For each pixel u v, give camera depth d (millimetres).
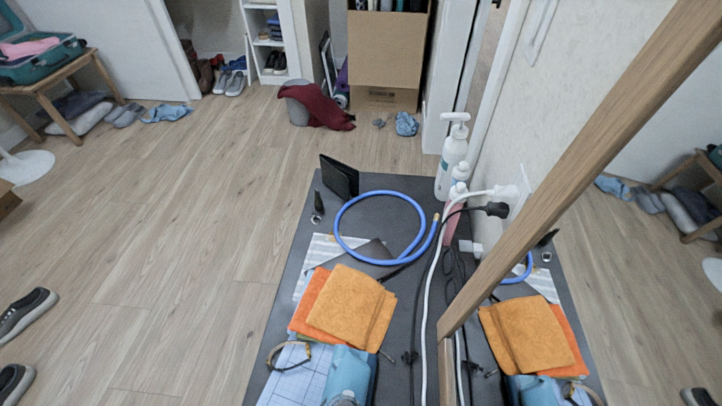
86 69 2487
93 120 2376
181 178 2034
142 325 1417
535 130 481
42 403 1221
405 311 602
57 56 2040
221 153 2196
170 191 1958
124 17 2164
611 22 325
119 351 1345
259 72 2729
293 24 2055
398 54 2126
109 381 1270
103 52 2367
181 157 2169
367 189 813
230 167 2101
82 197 1927
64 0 2123
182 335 1388
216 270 1597
